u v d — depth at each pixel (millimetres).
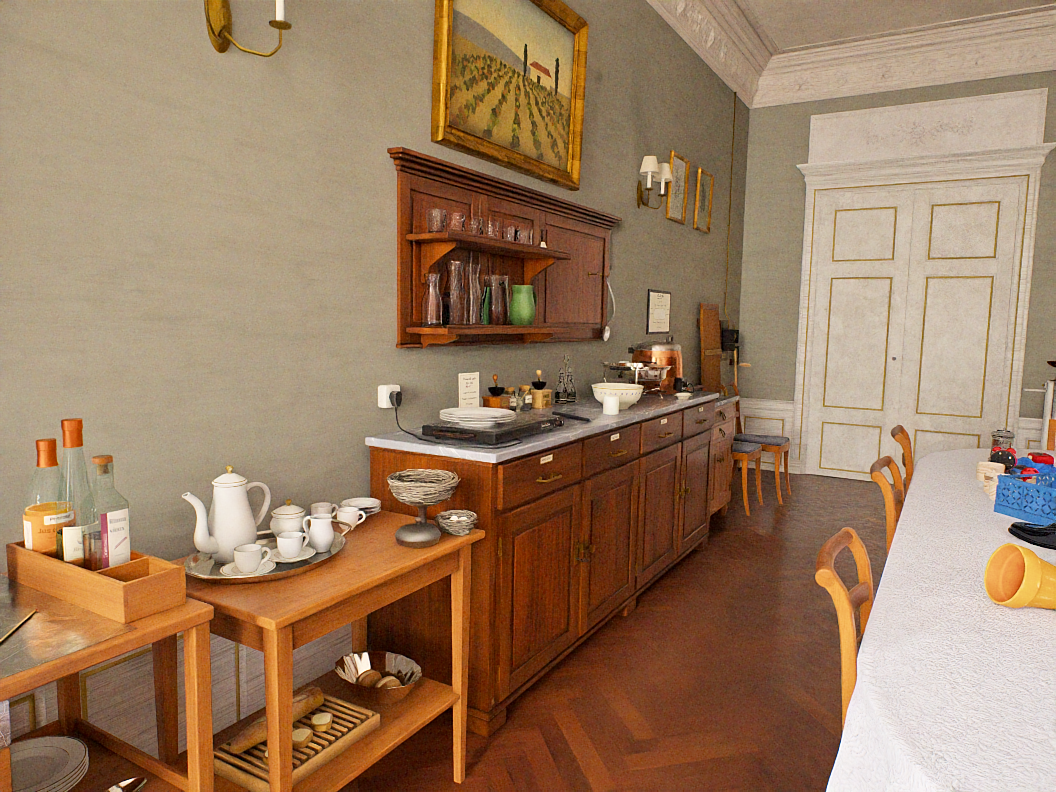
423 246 2713
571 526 2755
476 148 2920
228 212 2018
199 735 1342
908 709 1193
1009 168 5622
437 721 2454
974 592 1729
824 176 6293
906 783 1049
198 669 1330
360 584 1647
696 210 5444
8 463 1588
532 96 3313
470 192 2965
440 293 2845
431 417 2872
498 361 3265
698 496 4146
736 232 6513
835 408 6438
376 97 2485
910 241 6039
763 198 6607
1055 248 5547
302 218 2244
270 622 1443
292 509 1909
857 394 6344
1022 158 5572
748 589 3725
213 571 1702
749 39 5775
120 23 1729
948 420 6004
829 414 6471
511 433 2429
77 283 1686
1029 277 5614
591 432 2824
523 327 3036
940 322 5979
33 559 1394
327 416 2392
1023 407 5733
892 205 6081
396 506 2488
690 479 3994
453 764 2220
